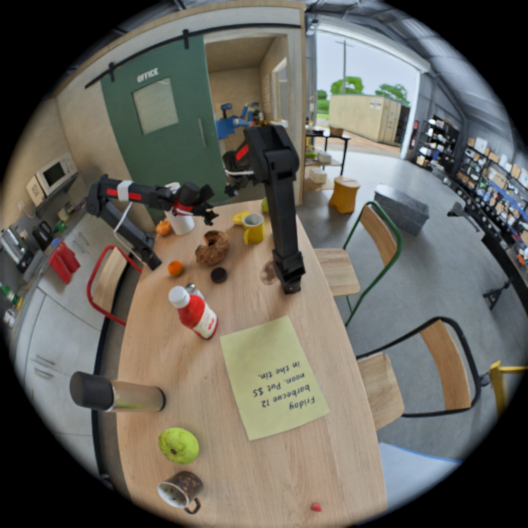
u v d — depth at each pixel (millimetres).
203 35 549
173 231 785
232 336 443
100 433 432
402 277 1362
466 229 1854
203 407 310
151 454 186
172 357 397
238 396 334
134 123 996
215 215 633
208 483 158
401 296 1234
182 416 287
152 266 607
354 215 2032
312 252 639
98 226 1122
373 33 1141
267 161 287
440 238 1704
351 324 1138
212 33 553
